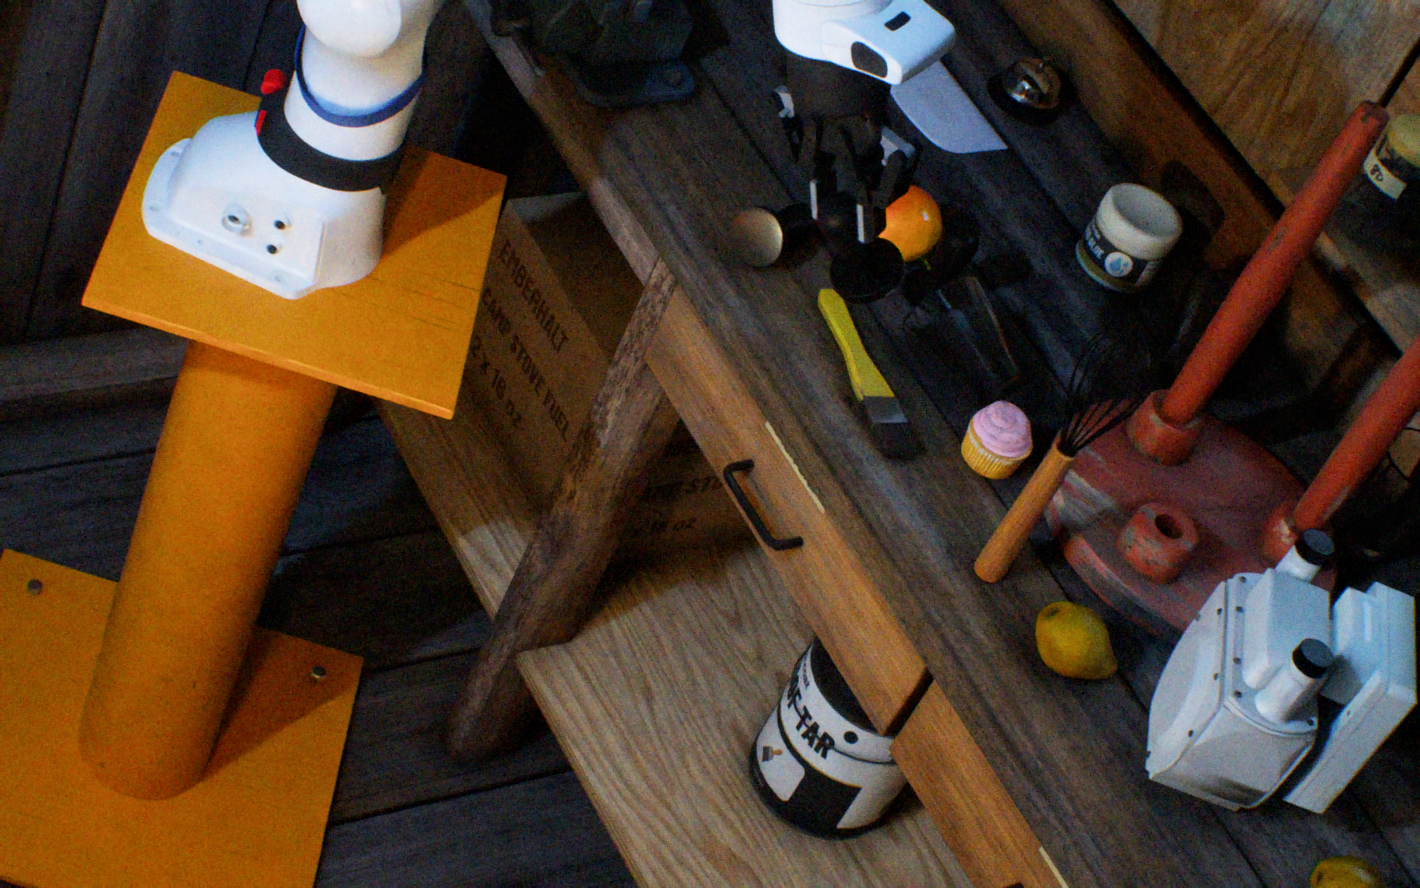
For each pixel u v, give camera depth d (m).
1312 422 2.621
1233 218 2.699
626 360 2.644
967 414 2.442
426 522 3.334
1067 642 2.206
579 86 2.569
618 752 2.898
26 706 2.913
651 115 2.589
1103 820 2.149
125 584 2.697
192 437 2.500
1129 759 2.208
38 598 3.022
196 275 2.303
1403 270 2.462
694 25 2.720
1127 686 2.268
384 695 3.122
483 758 3.103
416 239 2.434
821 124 1.917
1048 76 2.804
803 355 2.419
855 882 2.886
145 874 2.818
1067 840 2.128
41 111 2.953
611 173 2.554
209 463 2.506
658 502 3.024
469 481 3.101
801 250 2.523
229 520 2.556
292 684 3.069
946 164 2.703
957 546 2.315
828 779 2.844
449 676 3.176
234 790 2.937
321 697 3.071
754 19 2.765
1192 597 2.323
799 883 2.858
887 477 2.345
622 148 2.537
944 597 2.265
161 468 2.566
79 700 2.945
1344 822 2.245
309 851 2.916
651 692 2.974
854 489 2.319
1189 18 2.717
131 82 2.989
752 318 2.430
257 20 3.012
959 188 2.682
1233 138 2.691
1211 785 2.162
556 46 2.538
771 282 2.475
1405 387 2.242
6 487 3.133
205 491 2.532
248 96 2.492
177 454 2.528
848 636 2.381
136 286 2.268
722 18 2.746
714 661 3.040
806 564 2.419
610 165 2.554
